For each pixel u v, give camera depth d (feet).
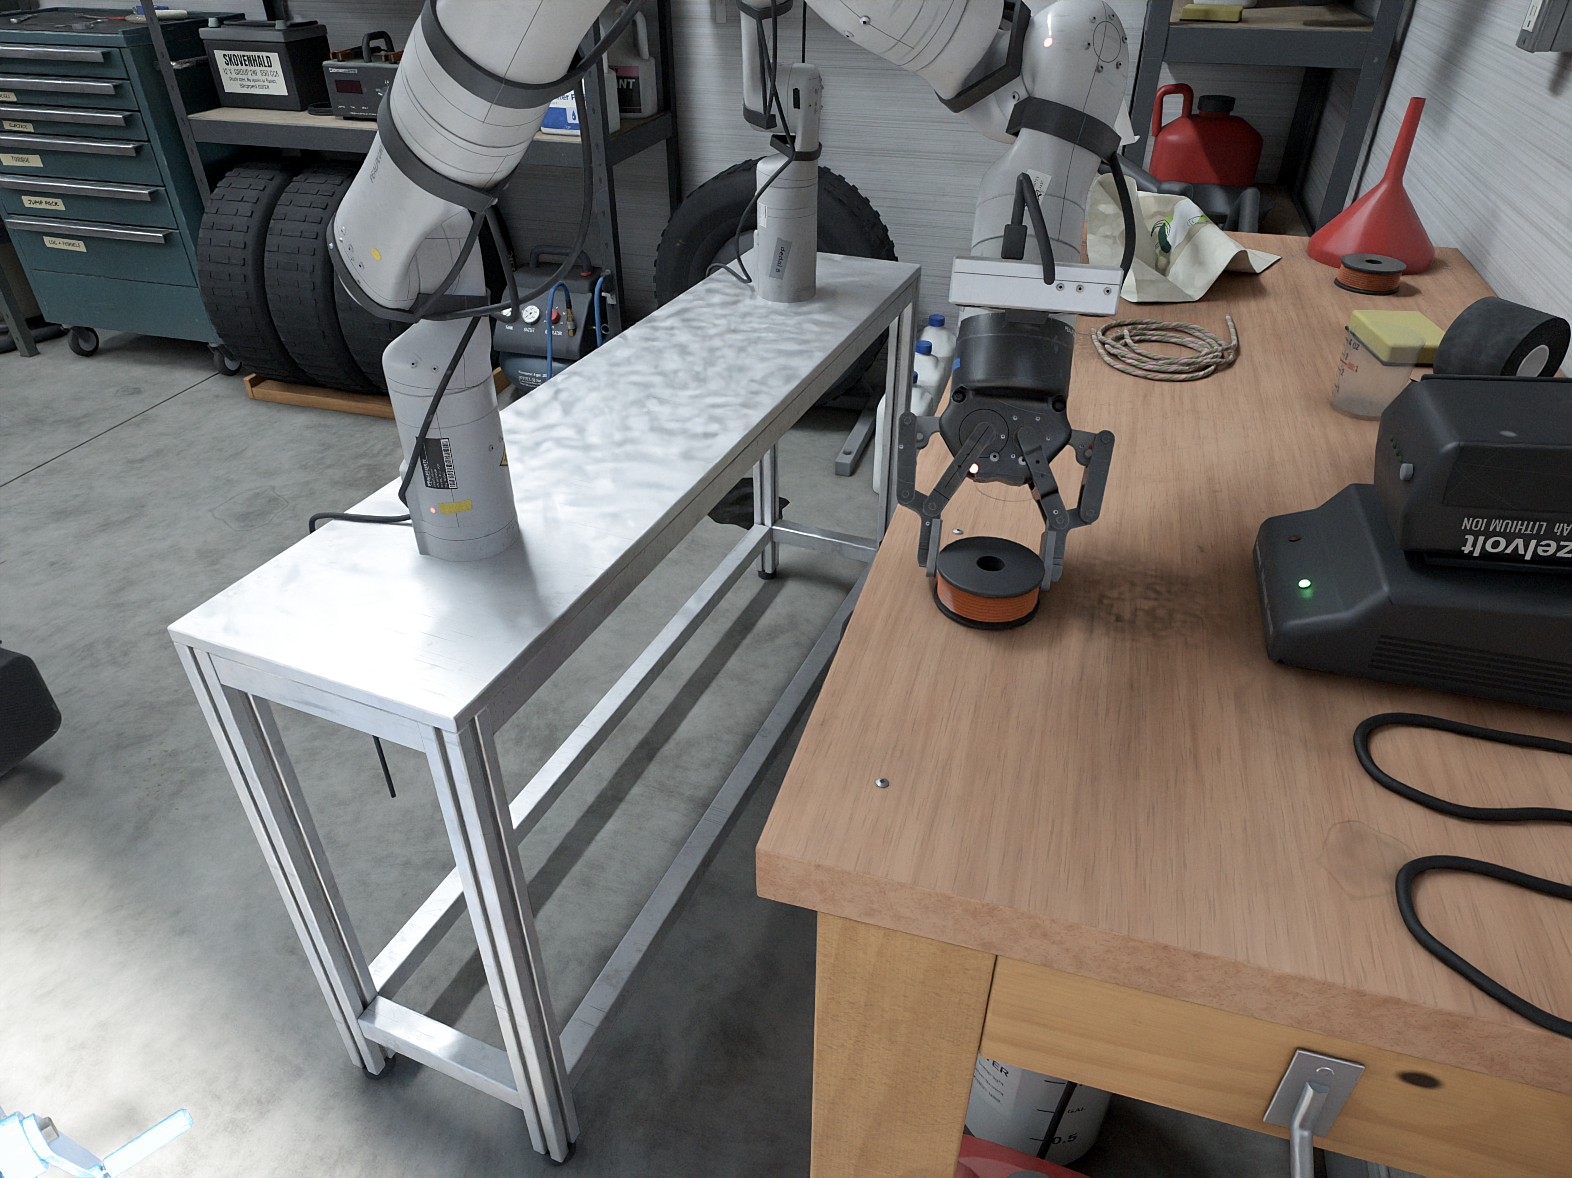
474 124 2.104
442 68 1.995
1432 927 1.488
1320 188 7.213
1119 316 3.608
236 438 9.176
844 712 1.878
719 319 5.036
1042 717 1.866
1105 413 2.943
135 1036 4.394
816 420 9.463
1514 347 2.799
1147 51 6.010
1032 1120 3.716
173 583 7.261
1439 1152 1.548
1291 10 6.614
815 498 8.254
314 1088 4.202
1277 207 7.362
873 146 8.739
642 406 4.193
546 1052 3.602
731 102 8.879
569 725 6.021
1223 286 3.877
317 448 9.009
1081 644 2.046
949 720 1.860
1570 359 3.169
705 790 5.586
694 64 8.796
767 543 7.027
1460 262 4.119
